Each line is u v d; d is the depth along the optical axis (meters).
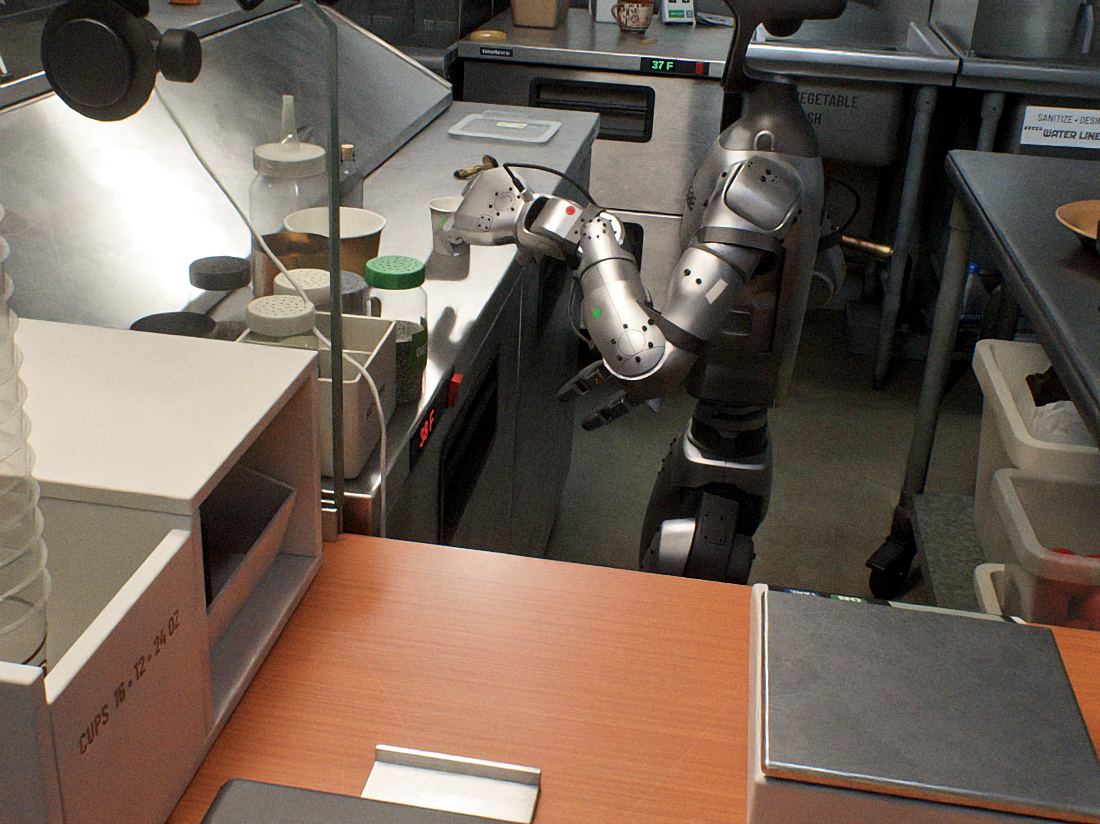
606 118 3.231
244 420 0.770
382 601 0.905
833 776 0.668
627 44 3.234
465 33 3.306
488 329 1.430
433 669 0.835
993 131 3.208
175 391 0.803
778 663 0.754
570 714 0.800
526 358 1.844
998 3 3.657
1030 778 0.671
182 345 0.872
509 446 1.771
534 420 2.010
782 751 0.681
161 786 0.684
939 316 2.353
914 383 3.612
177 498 0.682
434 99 2.267
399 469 1.071
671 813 0.723
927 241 3.898
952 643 0.782
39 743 0.545
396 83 2.223
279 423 0.890
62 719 0.563
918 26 3.617
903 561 2.536
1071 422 1.977
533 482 2.084
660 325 1.177
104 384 0.807
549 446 2.256
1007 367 2.327
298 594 0.892
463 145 2.090
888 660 0.762
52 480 0.691
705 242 1.187
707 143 3.177
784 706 0.717
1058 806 0.654
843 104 3.279
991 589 1.914
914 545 2.552
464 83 3.218
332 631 0.868
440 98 2.291
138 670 0.637
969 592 2.179
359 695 0.806
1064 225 1.743
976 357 2.296
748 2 1.238
